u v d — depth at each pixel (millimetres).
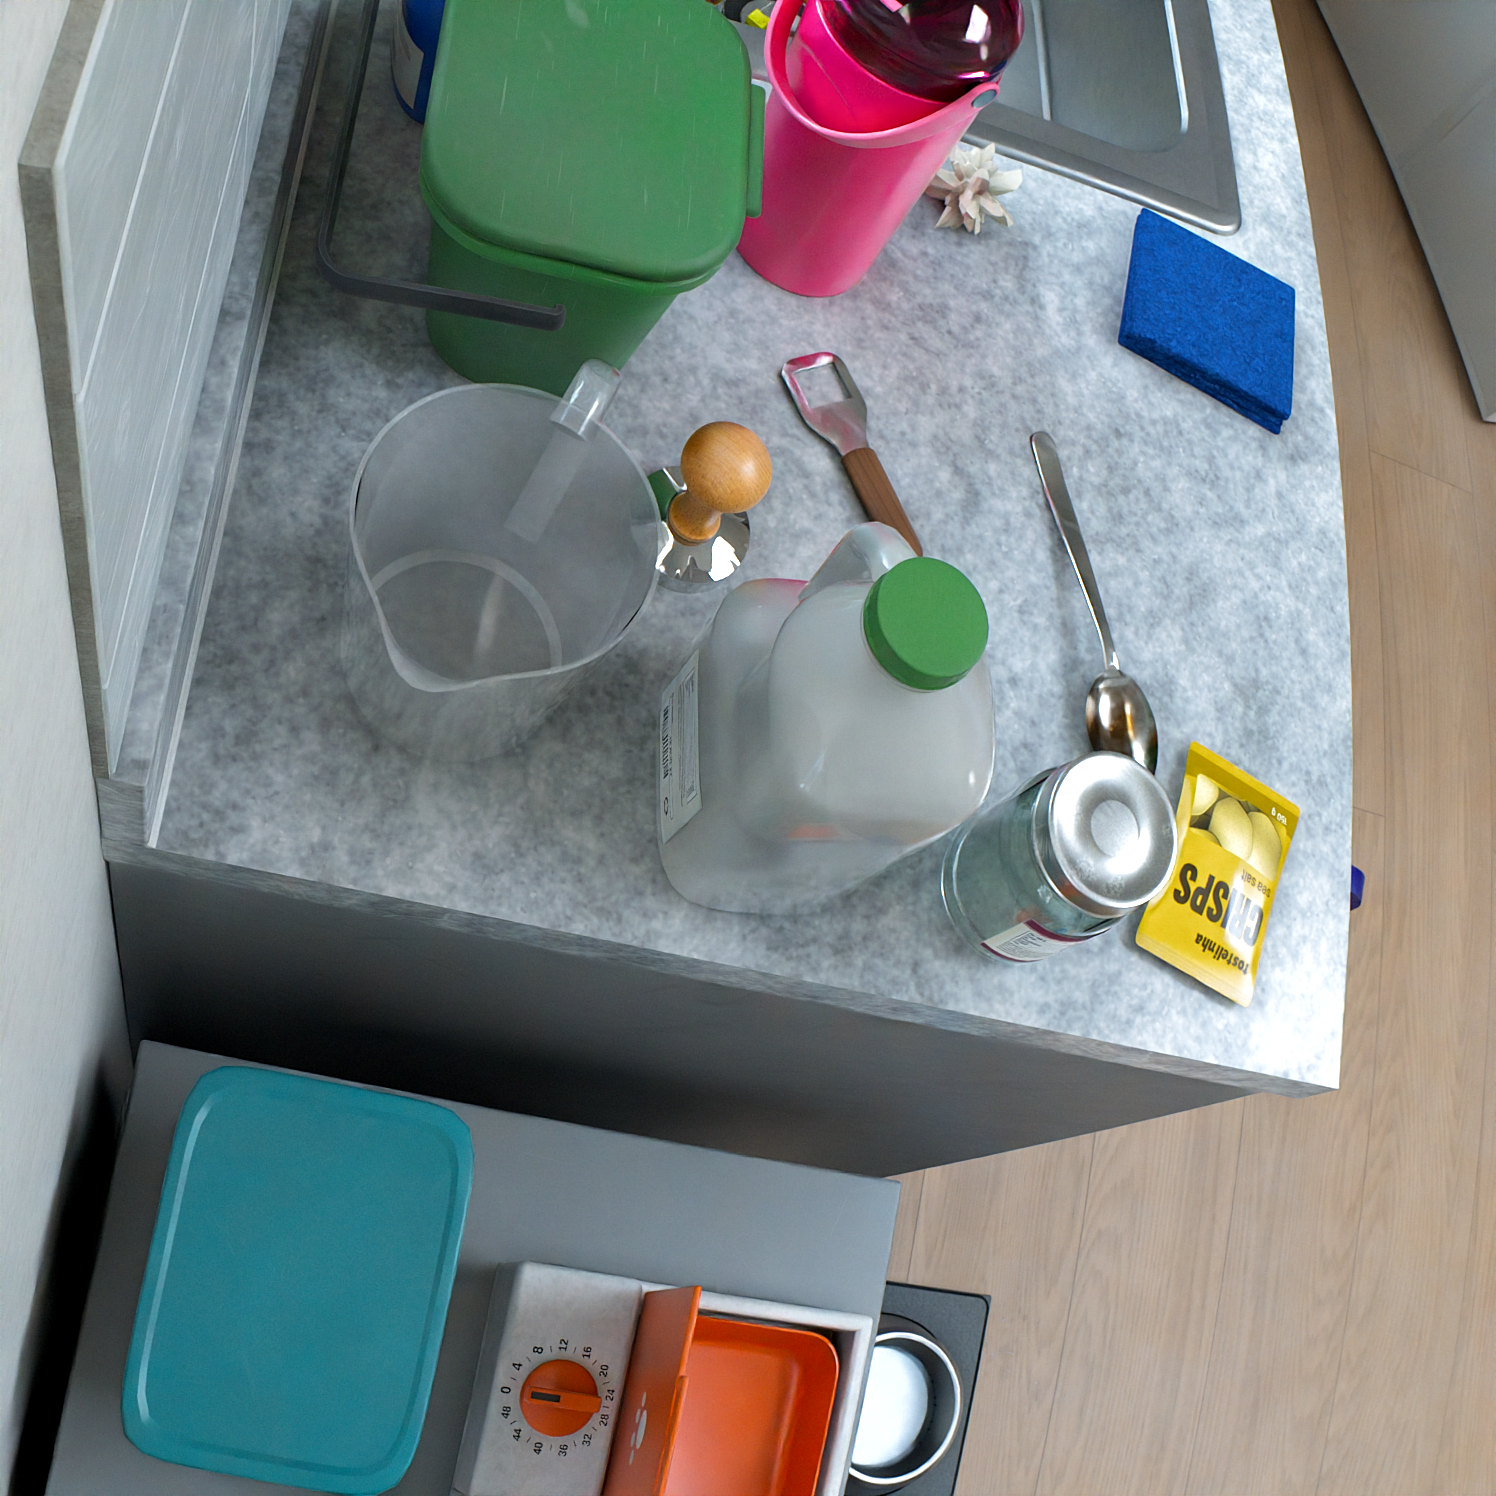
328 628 806
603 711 799
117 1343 1018
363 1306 875
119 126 362
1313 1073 762
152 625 706
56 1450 1005
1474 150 1738
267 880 798
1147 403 841
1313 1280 1622
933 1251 1636
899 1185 1039
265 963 988
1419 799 1743
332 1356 870
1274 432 837
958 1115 1027
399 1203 886
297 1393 865
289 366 835
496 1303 997
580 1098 1236
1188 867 770
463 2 700
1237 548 824
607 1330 955
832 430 827
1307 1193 1643
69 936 731
